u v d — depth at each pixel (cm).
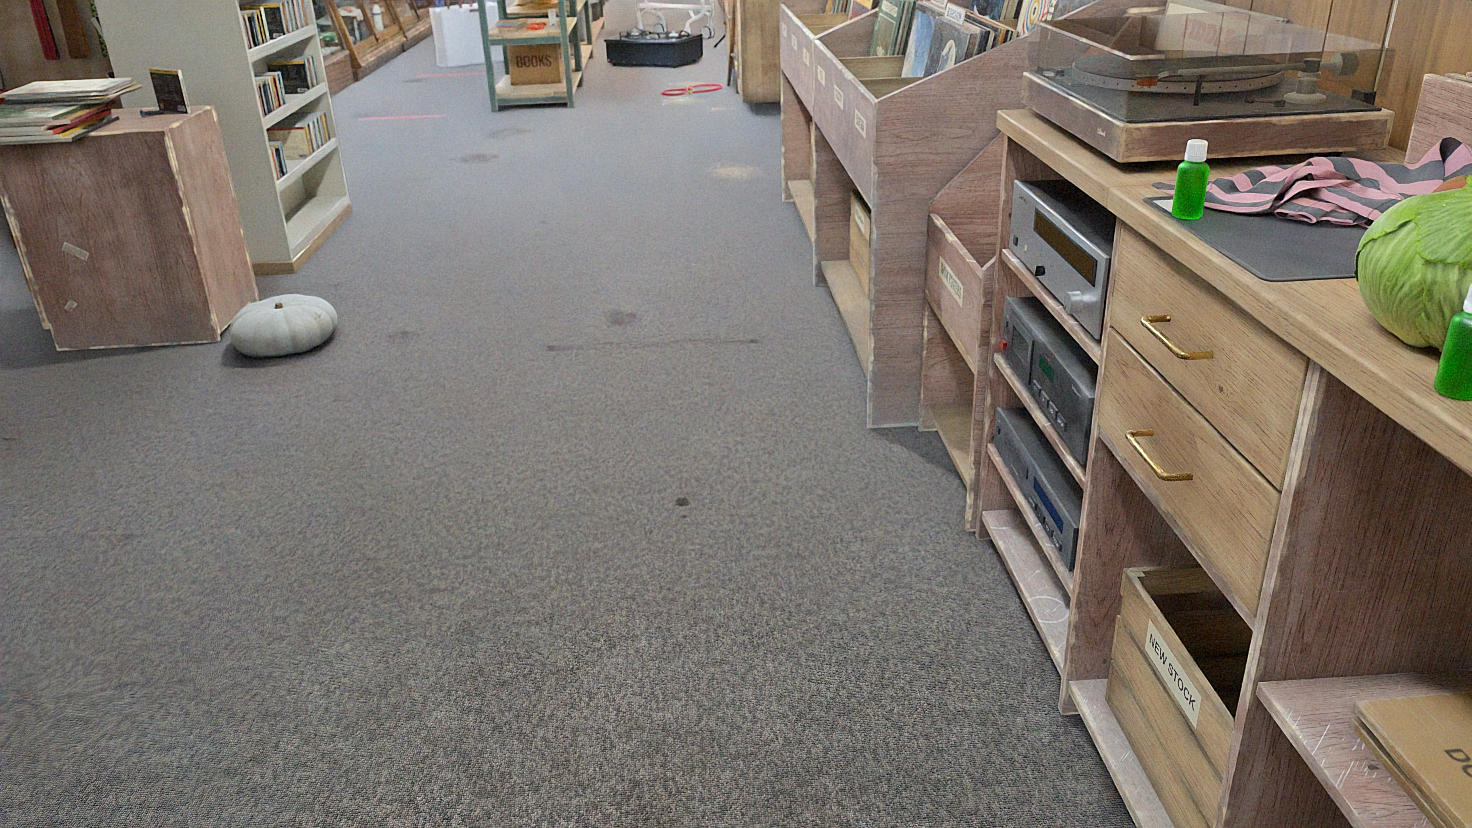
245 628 204.0
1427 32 153.4
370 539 230.4
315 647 198.1
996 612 200.4
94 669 194.7
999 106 236.6
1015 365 192.1
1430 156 123.1
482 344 326.4
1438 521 106.2
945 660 188.7
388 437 273.1
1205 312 119.2
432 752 173.0
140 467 263.3
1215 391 117.9
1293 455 103.5
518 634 199.4
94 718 183.1
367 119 653.6
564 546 225.3
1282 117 143.2
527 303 357.1
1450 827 94.0
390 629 202.1
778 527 229.1
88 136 307.2
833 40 328.8
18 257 422.8
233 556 226.4
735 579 212.6
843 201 350.2
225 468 261.3
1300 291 104.3
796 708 179.2
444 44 826.1
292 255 392.4
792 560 217.9
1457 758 98.7
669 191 479.2
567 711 180.4
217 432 279.0
